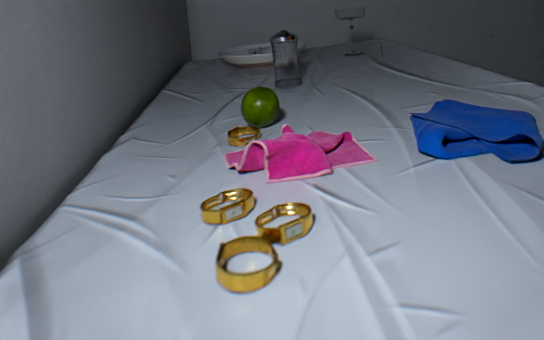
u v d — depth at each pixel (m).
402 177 0.610
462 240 0.464
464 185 0.575
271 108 0.865
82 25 0.797
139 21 1.223
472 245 0.455
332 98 1.062
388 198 0.557
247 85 1.316
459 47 2.467
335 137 0.746
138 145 0.844
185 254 0.488
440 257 0.440
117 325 0.403
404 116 0.871
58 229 0.558
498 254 0.440
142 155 0.795
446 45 2.459
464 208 0.522
